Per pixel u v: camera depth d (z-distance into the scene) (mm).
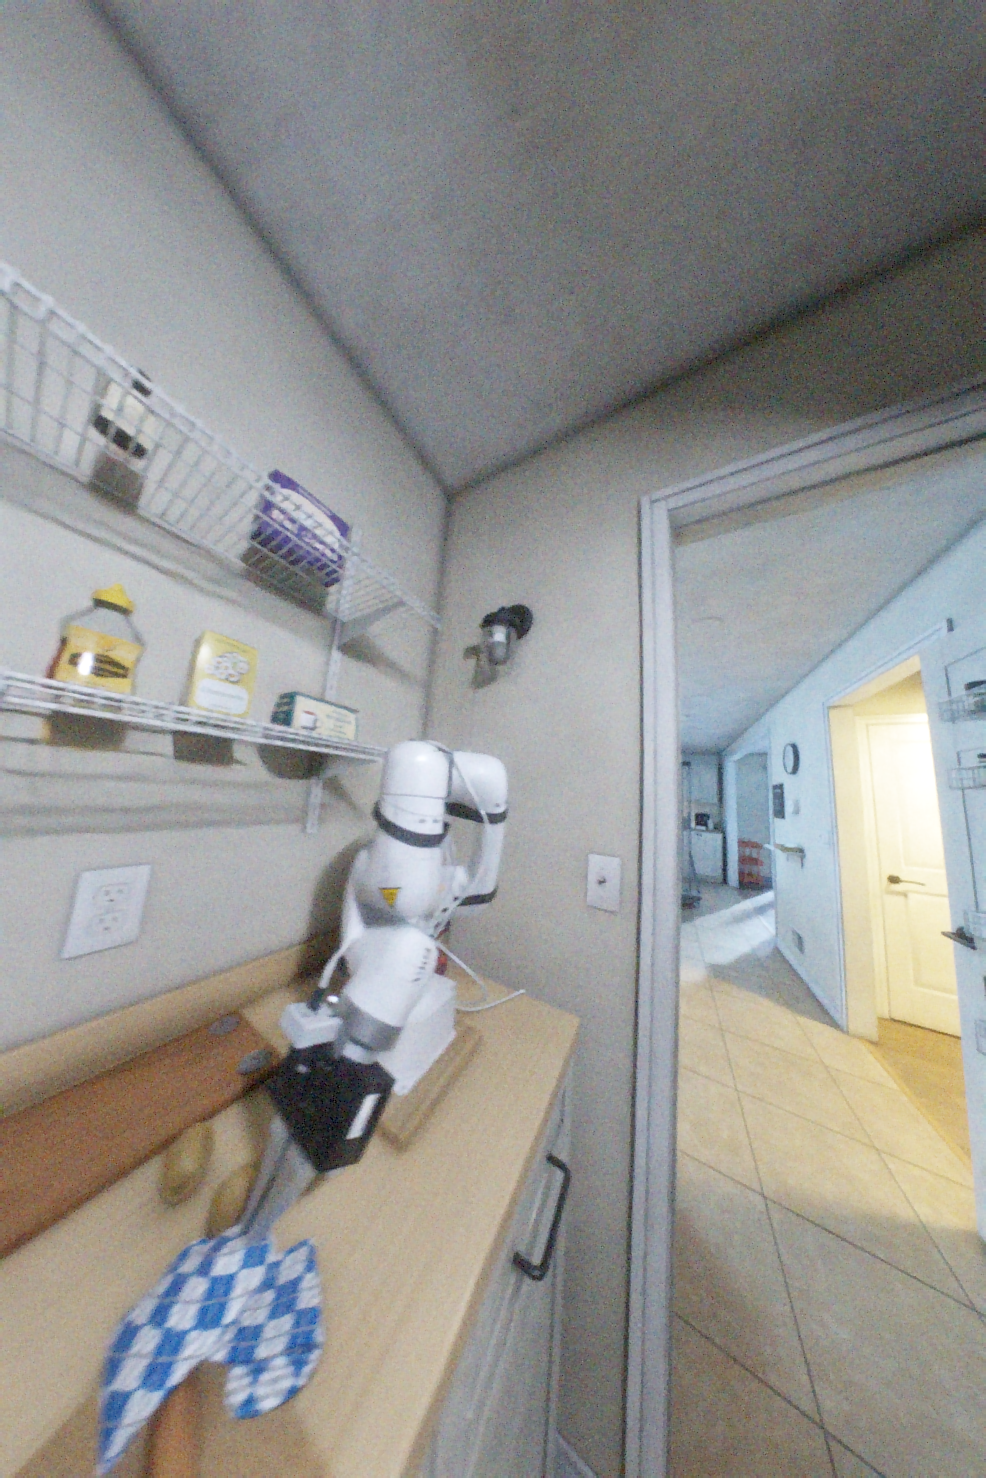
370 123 463
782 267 565
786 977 2352
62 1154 294
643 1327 499
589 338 685
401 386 799
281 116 461
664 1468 463
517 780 800
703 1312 739
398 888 312
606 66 412
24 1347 198
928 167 458
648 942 585
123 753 430
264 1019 510
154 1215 268
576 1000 647
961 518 1011
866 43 384
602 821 678
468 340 704
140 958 441
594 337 683
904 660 1362
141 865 442
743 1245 863
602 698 720
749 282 586
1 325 340
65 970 382
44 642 371
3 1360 192
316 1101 251
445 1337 218
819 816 2143
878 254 539
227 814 539
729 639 1915
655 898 596
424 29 398
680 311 633
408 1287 240
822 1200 975
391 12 390
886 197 486
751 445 633
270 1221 226
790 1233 892
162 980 461
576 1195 588
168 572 471
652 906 591
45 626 371
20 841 355
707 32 387
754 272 574
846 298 581
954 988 1791
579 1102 612
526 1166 342
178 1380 179
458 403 829
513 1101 404
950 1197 991
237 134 477
